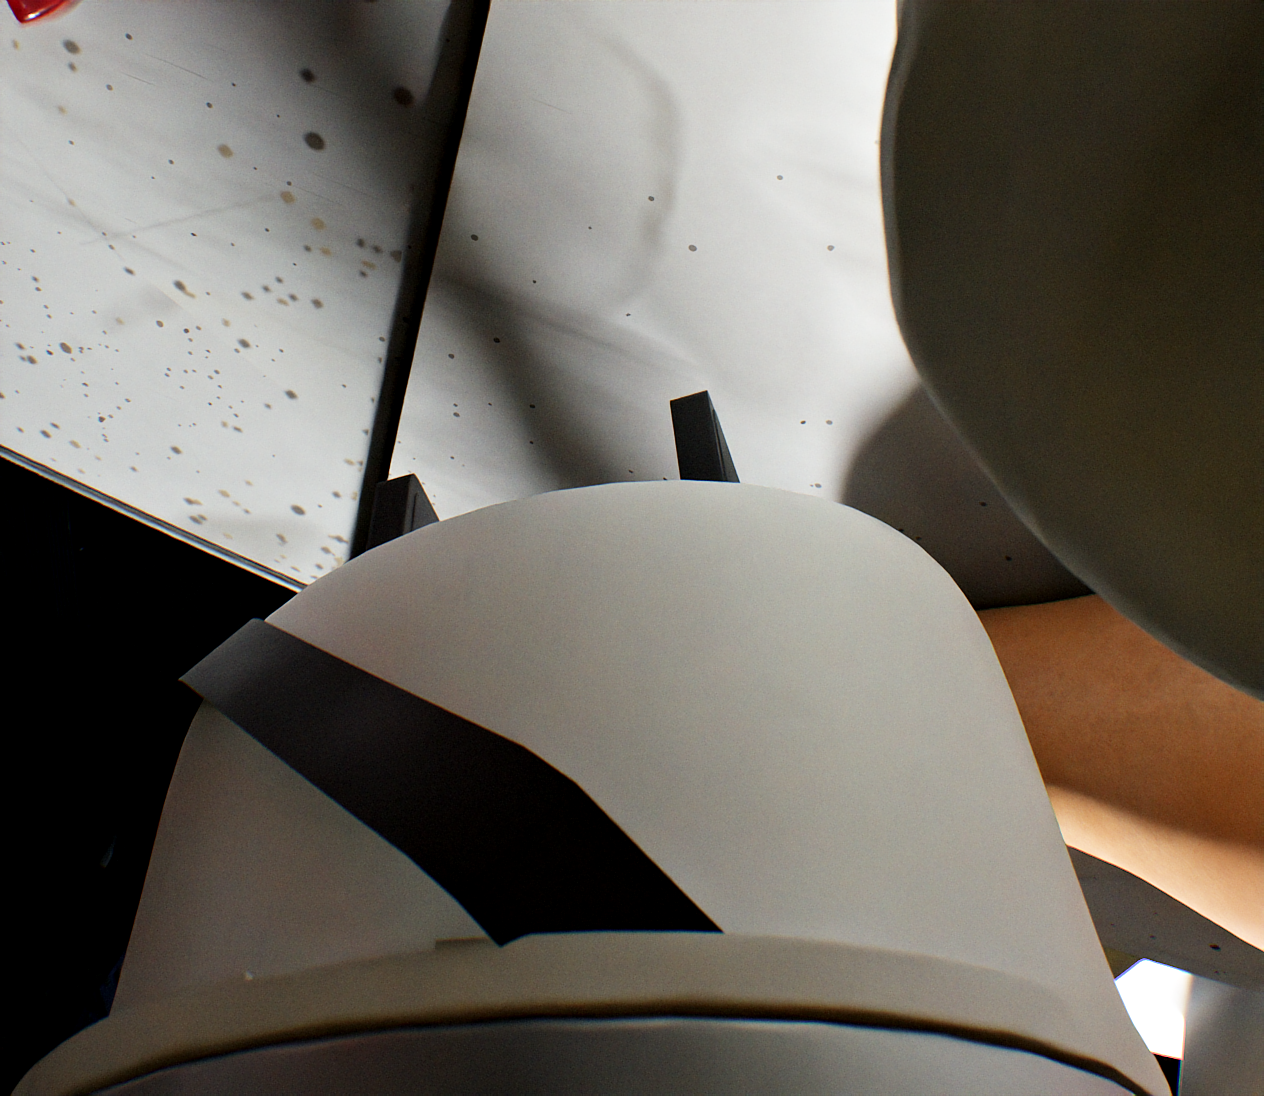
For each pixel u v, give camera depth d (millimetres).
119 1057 59
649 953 57
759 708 84
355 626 100
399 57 195
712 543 98
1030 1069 56
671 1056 52
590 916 59
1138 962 395
